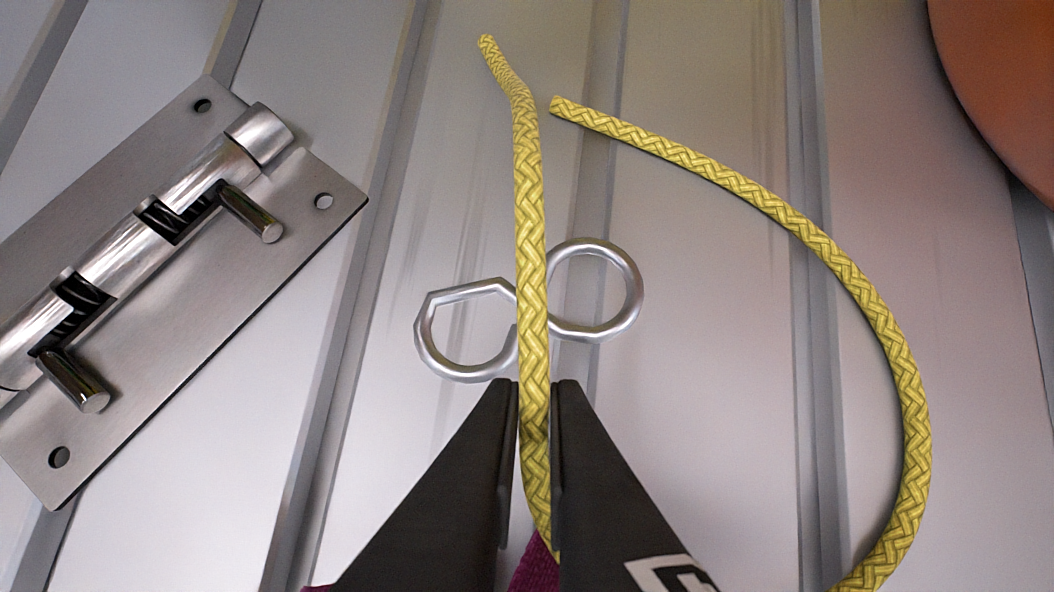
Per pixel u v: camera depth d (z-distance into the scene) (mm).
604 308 137
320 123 157
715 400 129
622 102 157
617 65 170
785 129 153
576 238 141
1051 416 135
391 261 143
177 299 139
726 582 116
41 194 152
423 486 67
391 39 167
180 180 137
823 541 126
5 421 129
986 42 135
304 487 132
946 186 145
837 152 150
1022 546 117
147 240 135
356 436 128
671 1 169
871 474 122
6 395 127
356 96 160
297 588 129
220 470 126
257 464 127
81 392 124
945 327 133
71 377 126
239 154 142
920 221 142
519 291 88
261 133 143
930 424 122
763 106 155
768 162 149
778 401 128
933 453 123
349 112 158
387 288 140
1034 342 131
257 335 137
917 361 130
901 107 154
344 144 155
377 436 128
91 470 125
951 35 146
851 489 121
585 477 68
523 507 122
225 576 119
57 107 162
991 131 141
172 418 131
